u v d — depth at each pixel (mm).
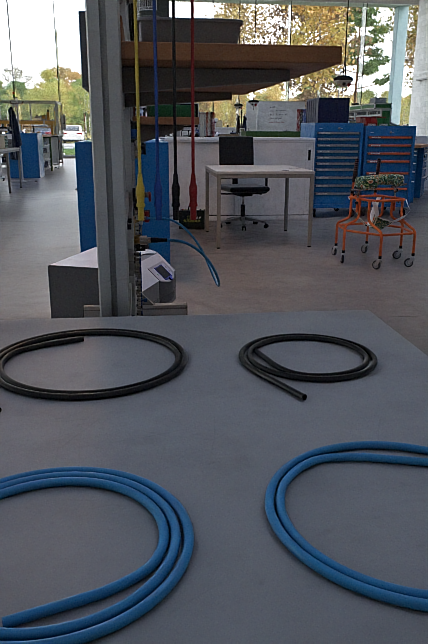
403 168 8324
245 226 7188
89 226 4596
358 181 5250
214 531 385
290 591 336
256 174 5936
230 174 5908
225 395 583
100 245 839
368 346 718
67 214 8494
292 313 846
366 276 4967
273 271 5125
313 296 4358
